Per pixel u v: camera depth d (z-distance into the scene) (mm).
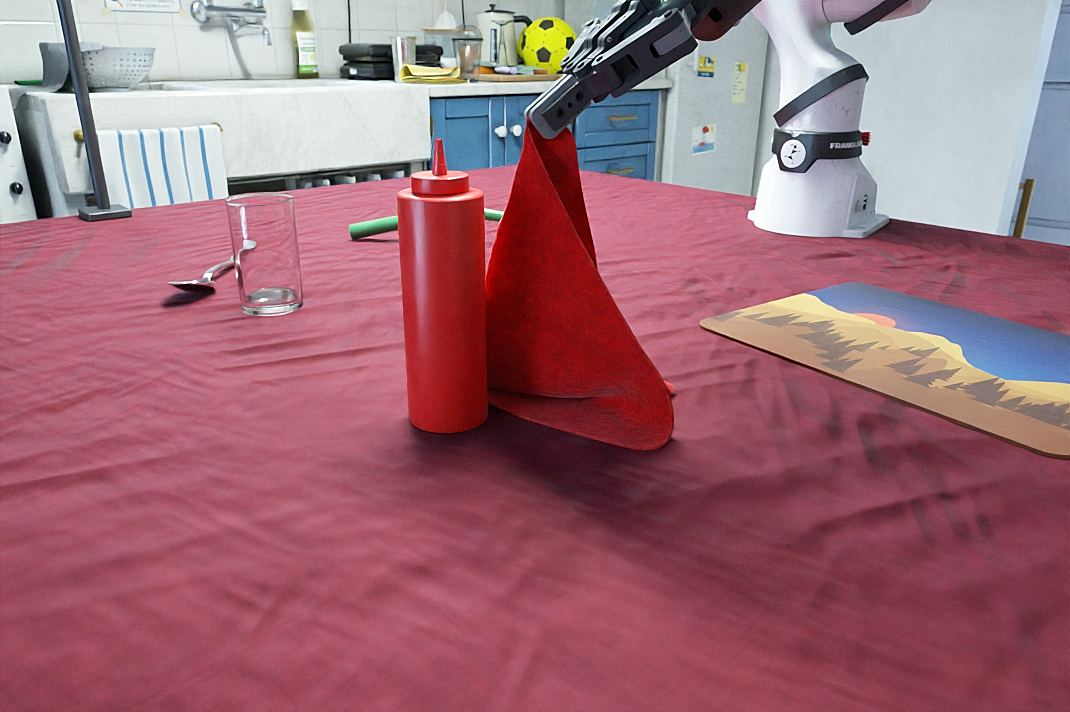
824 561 401
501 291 533
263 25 2173
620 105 2703
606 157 2719
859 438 528
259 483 467
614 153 2740
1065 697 317
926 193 2862
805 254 1007
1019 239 1099
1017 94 2574
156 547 407
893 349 679
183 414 554
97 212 1161
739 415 560
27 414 552
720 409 569
